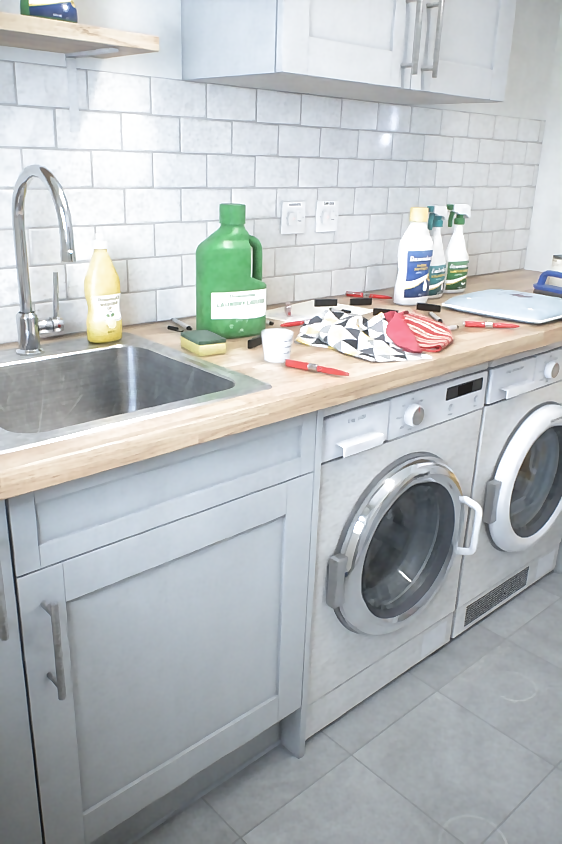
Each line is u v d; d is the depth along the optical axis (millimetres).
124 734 1276
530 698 1887
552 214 2727
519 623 2192
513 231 2729
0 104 1383
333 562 1546
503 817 1541
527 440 1954
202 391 1404
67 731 1175
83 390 1497
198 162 1713
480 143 2439
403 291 2042
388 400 1547
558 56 2589
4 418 1396
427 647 1989
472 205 2508
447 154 2335
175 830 1485
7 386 1386
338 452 1474
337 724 1777
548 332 1830
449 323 1861
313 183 1978
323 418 1392
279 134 1854
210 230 1791
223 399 1225
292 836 1481
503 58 1865
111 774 1282
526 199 2727
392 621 1732
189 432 1122
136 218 1644
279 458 1350
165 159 1652
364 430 1513
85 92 1485
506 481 1946
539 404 2055
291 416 1269
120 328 1563
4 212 1442
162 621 1262
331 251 2099
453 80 1756
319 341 1611
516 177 2640
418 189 2286
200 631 1335
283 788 1592
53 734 1157
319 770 1642
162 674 1299
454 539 1828
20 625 1064
